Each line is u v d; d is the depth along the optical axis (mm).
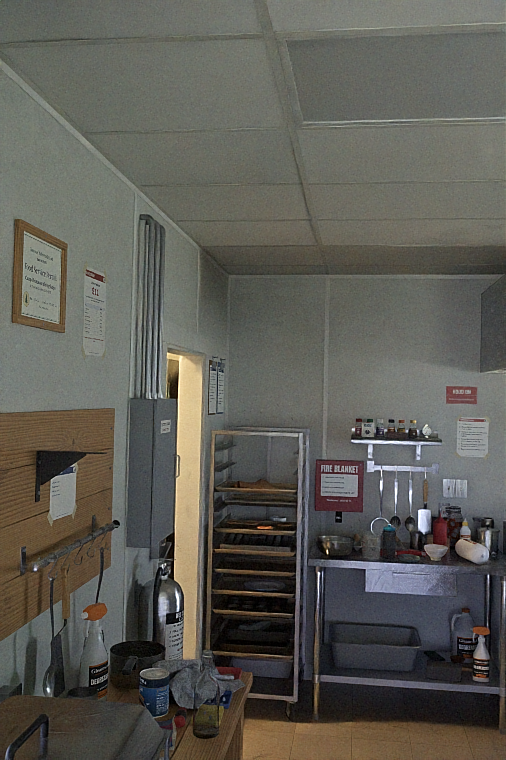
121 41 1771
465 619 4710
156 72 1948
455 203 3186
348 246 4128
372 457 5034
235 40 1762
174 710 2358
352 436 4891
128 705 1513
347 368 5073
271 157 2624
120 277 2860
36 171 2105
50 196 2203
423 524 4905
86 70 1945
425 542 4744
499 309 4311
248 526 4572
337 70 1922
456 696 4812
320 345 5101
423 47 1785
